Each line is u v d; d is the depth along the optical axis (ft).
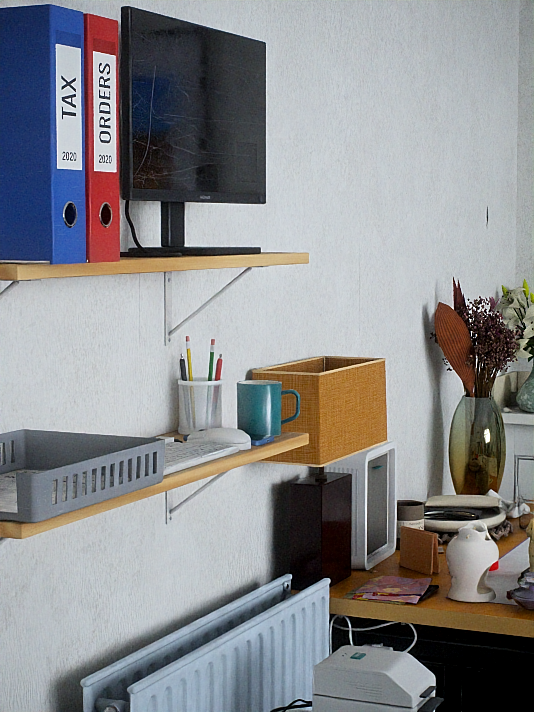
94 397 8.130
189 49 7.889
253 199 8.682
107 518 8.306
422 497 13.288
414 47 12.633
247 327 9.857
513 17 15.365
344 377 10.001
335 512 10.281
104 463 6.624
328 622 9.908
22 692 7.600
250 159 8.620
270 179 10.095
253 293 9.921
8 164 6.060
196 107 7.988
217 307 9.444
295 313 10.566
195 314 8.754
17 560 7.513
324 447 9.698
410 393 12.883
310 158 10.702
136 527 8.608
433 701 8.158
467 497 12.313
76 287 7.919
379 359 10.609
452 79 13.606
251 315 9.906
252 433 8.654
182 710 8.086
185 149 7.893
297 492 10.122
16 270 6.058
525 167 15.659
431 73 13.062
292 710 8.709
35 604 7.678
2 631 7.417
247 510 9.968
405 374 12.745
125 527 8.492
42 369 7.654
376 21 11.795
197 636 8.786
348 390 10.069
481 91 14.440
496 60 14.864
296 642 9.428
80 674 8.108
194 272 9.140
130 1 8.312
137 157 7.436
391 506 11.330
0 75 6.040
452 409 13.989
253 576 10.095
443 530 11.693
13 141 6.040
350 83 11.345
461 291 13.283
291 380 9.699
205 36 8.050
